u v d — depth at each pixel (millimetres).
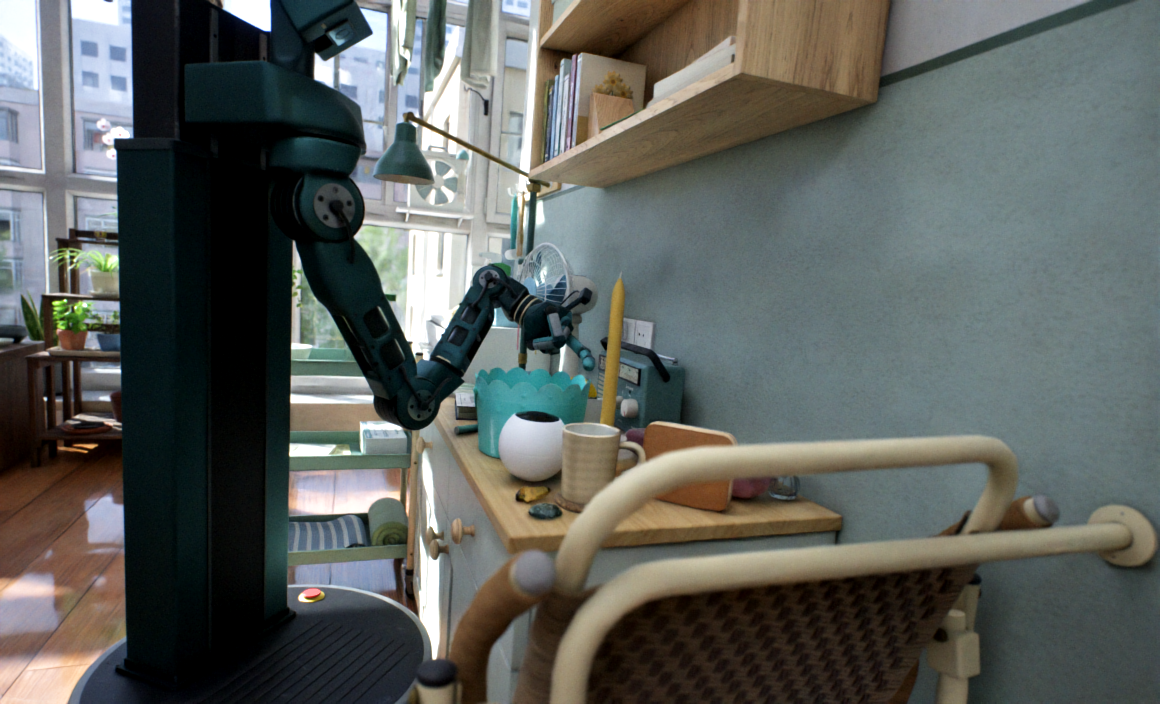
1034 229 631
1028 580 628
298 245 945
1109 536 530
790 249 977
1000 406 659
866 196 836
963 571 576
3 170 3055
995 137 671
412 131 1495
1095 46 583
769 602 487
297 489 2588
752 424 1056
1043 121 625
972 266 692
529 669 432
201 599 999
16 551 1888
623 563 763
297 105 856
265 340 1062
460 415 1263
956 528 589
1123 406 555
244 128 875
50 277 3178
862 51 800
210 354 962
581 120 1355
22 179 3084
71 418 2924
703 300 1210
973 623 657
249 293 1020
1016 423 643
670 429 846
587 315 1787
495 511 776
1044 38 626
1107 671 562
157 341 911
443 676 425
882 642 597
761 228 1047
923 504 743
